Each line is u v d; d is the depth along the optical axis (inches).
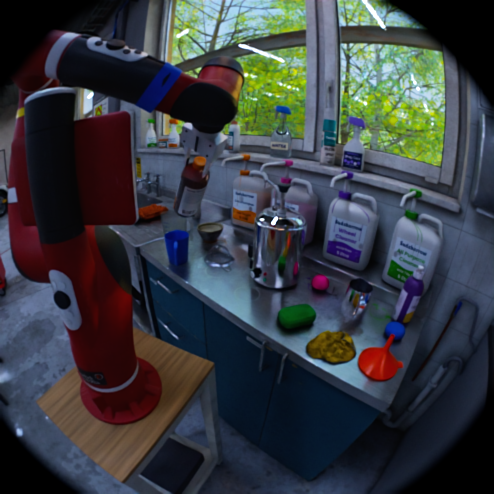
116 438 15.06
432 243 26.05
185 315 42.60
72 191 11.76
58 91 8.65
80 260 13.09
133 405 17.57
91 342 14.51
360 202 35.55
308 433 29.02
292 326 27.67
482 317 26.17
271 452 39.08
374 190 36.07
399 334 24.80
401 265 30.36
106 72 10.62
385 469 32.38
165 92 12.48
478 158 19.71
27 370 50.63
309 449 30.11
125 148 11.60
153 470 29.24
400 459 29.42
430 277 27.80
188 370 22.91
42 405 15.65
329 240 37.55
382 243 37.68
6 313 69.62
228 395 41.89
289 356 25.69
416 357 36.84
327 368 22.77
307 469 32.52
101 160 11.73
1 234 142.72
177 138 71.04
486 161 18.39
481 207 22.01
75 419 15.60
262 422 36.84
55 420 14.76
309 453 30.46
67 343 64.31
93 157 11.64
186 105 13.45
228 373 38.70
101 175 12.10
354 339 26.23
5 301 75.75
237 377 37.07
